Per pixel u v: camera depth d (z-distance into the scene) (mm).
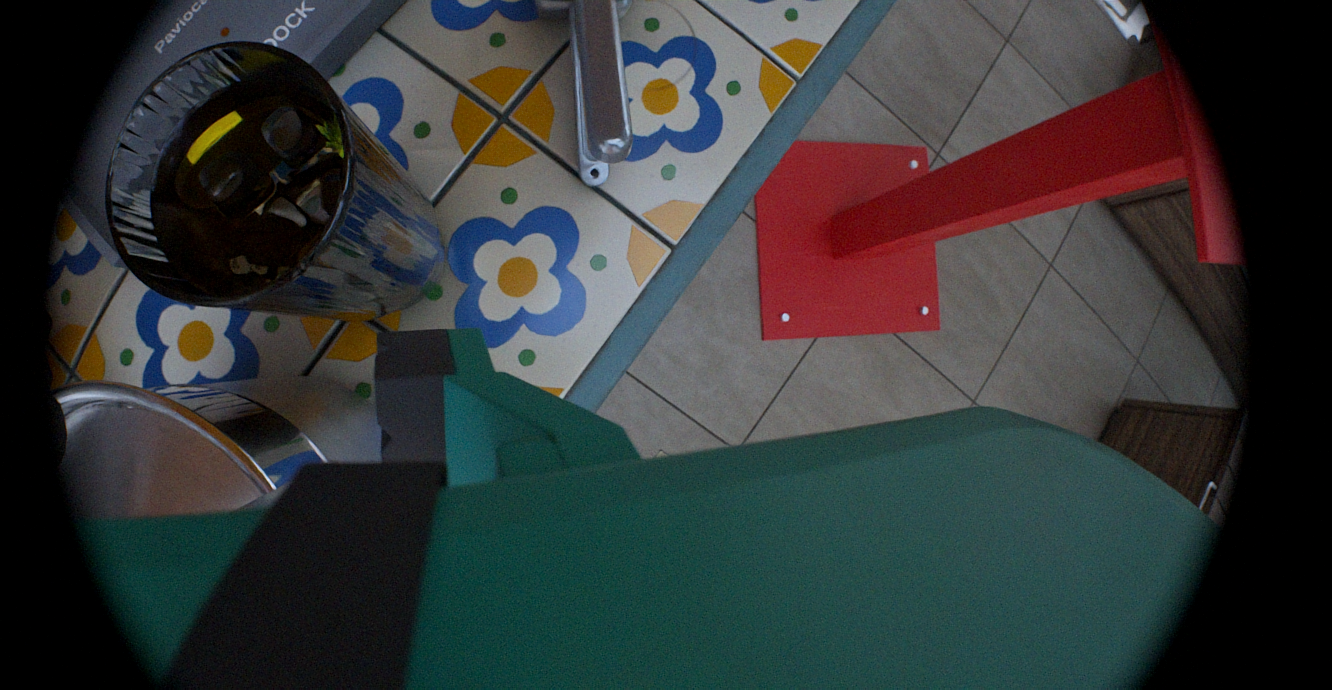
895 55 1234
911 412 1244
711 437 1165
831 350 1209
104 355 259
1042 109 1310
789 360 1193
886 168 1216
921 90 1246
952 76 1261
